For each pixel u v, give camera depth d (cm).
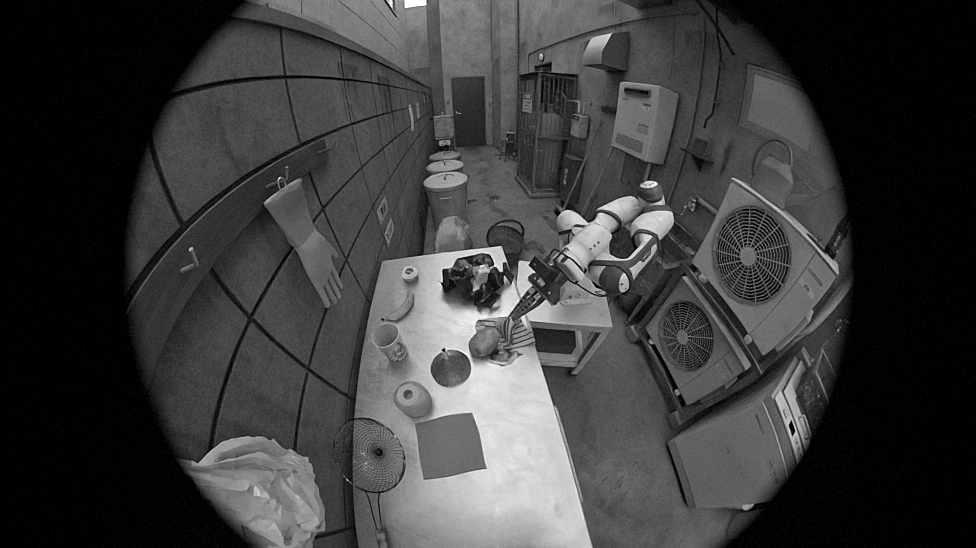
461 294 83.2
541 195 320.5
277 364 29.9
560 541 25.4
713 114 75.6
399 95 145.6
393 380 58.4
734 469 34.8
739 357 61.2
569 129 258.9
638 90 110.0
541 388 56.9
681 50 71.0
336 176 61.9
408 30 439.5
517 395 55.8
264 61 18.4
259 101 22.3
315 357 43.2
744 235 58.7
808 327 29.8
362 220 84.1
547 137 262.9
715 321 78.7
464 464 42.1
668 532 42.6
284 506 10.5
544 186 321.8
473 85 473.8
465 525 30.1
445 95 481.8
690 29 52.5
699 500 44.3
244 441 12.7
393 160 135.0
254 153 25.3
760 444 28.0
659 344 122.9
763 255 51.0
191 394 9.2
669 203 139.7
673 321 115.1
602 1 103.6
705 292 83.3
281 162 33.0
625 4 84.6
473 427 49.3
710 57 53.9
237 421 15.7
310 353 41.6
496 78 429.9
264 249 31.0
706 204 102.2
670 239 136.4
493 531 29.0
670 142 121.2
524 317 75.1
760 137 49.8
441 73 437.5
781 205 40.5
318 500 17.0
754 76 33.9
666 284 123.6
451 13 320.5
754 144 55.7
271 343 29.7
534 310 98.6
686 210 124.2
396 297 82.3
